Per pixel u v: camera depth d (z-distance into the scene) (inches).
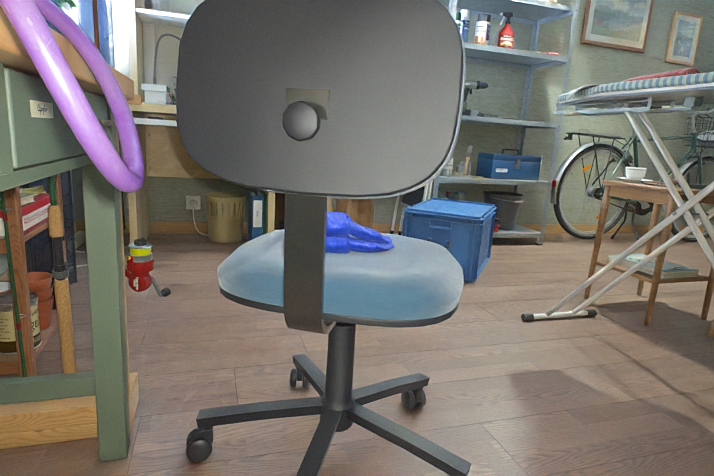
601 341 65.86
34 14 10.24
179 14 93.29
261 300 28.96
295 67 22.78
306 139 22.30
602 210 80.74
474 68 128.31
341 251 33.85
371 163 22.44
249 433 40.83
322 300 25.40
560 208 130.48
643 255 84.17
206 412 37.27
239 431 41.01
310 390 48.32
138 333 58.76
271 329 62.57
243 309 68.87
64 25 16.98
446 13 21.10
